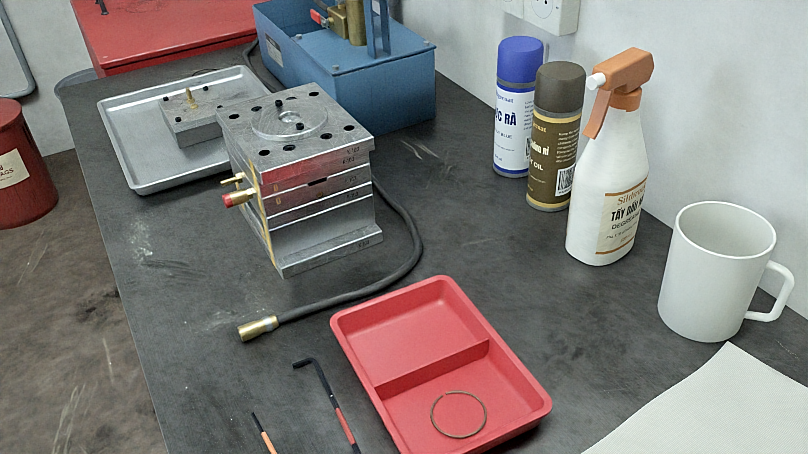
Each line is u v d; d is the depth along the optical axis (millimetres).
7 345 1979
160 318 828
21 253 2330
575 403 696
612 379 718
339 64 1082
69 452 1672
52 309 2094
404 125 1175
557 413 687
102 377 1861
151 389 739
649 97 875
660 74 845
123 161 1088
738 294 703
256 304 839
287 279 874
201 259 916
